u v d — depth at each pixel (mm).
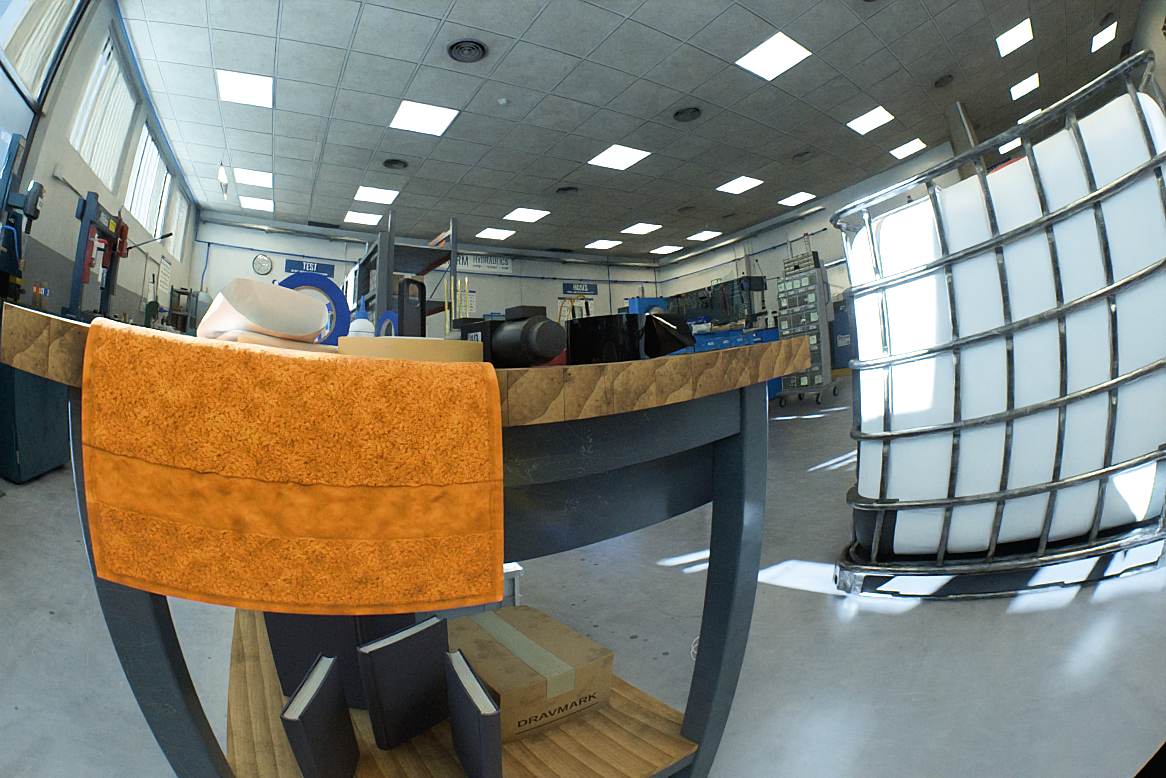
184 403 204
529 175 6171
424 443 254
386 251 2820
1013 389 496
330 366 256
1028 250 552
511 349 417
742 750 252
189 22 3044
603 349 443
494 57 3816
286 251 7854
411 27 3419
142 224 4435
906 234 909
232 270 7302
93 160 2908
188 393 208
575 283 10144
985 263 667
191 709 120
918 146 5226
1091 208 380
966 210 743
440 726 343
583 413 317
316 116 4598
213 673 457
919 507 607
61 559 594
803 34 3315
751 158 5722
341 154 5455
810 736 211
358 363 265
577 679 397
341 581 198
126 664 114
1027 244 557
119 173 3544
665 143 5325
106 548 137
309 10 3139
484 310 9079
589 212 7671
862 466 864
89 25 2315
